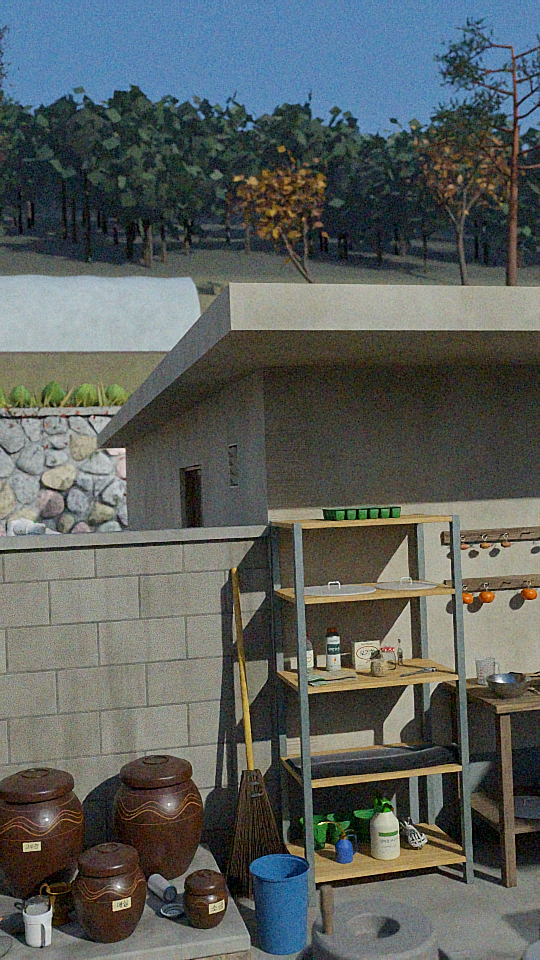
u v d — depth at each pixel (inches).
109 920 128.98
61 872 145.67
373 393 176.70
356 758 165.15
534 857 170.08
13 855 143.17
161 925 135.69
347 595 156.41
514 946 138.13
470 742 180.04
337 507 174.67
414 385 178.64
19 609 161.11
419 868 167.18
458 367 180.81
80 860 132.38
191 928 134.42
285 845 158.34
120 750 164.66
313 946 85.97
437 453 179.49
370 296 135.16
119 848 134.03
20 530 280.71
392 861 159.23
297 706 172.22
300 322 132.66
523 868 165.49
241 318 130.69
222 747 168.86
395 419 177.63
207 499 235.22
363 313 134.87
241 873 155.89
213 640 168.82
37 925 130.03
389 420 177.35
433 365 179.61
